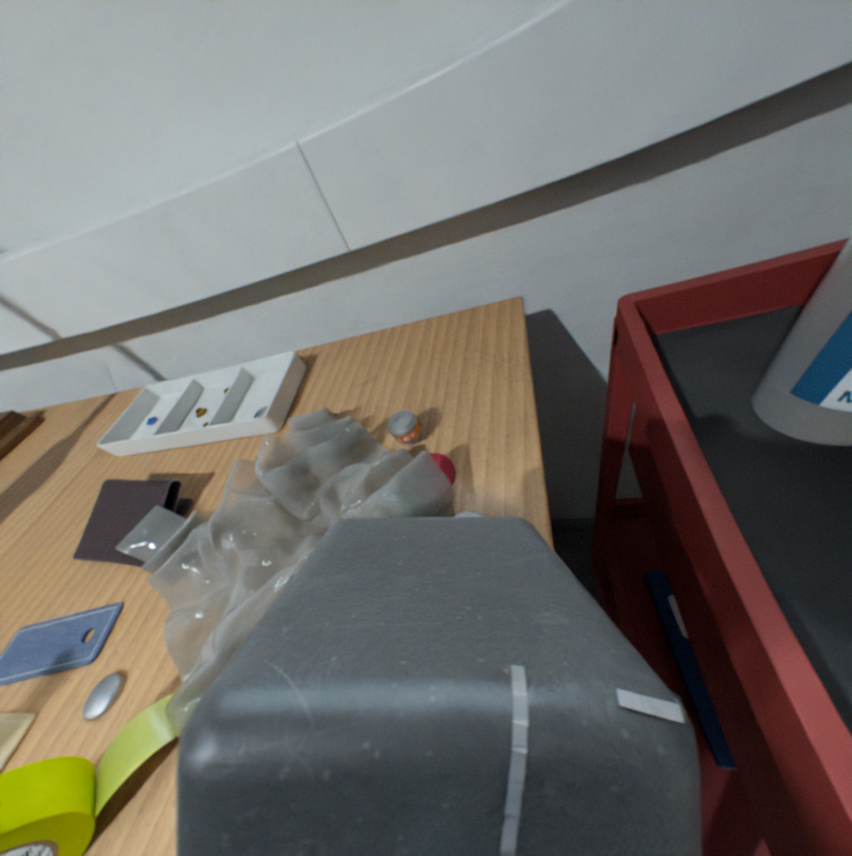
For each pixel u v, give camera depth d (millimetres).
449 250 433
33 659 308
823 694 145
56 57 341
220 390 486
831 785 135
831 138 338
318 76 325
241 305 525
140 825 213
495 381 330
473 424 308
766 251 410
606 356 541
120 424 479
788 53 268
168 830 207
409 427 289
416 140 314
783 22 258
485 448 288
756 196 371
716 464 244
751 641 166
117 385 705
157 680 262
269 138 363
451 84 286
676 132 299
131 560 332
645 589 551
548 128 301
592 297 466
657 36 263
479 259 439
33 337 555
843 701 170
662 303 306
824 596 191
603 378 577
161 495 345
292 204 364
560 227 402
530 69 277
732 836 408
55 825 193
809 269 279
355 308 511
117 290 470
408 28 299
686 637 493
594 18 258
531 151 313
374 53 311
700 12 255
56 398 760
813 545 204
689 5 253
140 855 205
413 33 301
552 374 580
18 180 426
